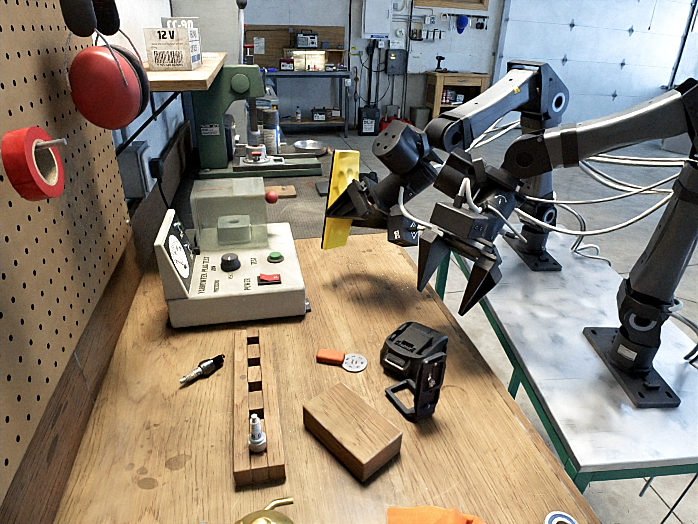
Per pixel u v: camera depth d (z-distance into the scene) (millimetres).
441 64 6384
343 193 788
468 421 592
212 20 1705
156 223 1077
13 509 373
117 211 707
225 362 685
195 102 1393
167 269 687
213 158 1493
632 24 6739
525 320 806
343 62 6132
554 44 6632
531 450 550
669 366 695
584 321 807
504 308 841
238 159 1569
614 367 678
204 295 730
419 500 488
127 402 603
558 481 510
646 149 6311
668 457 537
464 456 542
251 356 657
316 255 1019
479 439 565
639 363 655
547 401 626
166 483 495
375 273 951
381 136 729
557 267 976
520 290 902
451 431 577
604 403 622
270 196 893
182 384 639
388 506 480
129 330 748
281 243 913
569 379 667
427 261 687
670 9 6747
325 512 472
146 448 536
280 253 848
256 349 671
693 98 481
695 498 1398
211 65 1037
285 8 5653
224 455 533
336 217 805
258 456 501
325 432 536
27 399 386
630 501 1397
